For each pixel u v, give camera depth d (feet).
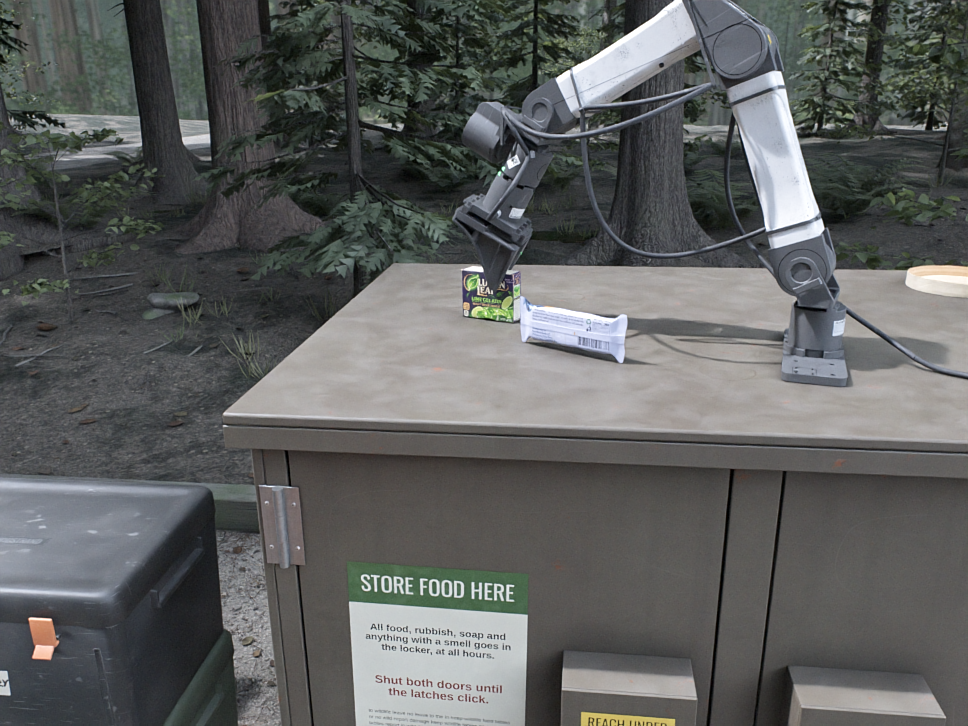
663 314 4.011
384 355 3.421
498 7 13.109
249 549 7.860
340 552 3.073
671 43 3.147
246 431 2.823
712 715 3.104
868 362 3.275
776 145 3.086
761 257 3.373
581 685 2.905
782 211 3.136
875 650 2.939
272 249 14.187
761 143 3.109
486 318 3.970
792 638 2.963
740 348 3.469
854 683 2.902
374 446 2.784
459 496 2.939
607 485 2.857
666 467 2.810
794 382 3.058
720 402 2.868
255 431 2.819
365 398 2.938
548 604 3.038
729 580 2.915
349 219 12.324
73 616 3.797
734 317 3.945
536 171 3.595
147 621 4.093
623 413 2.778
